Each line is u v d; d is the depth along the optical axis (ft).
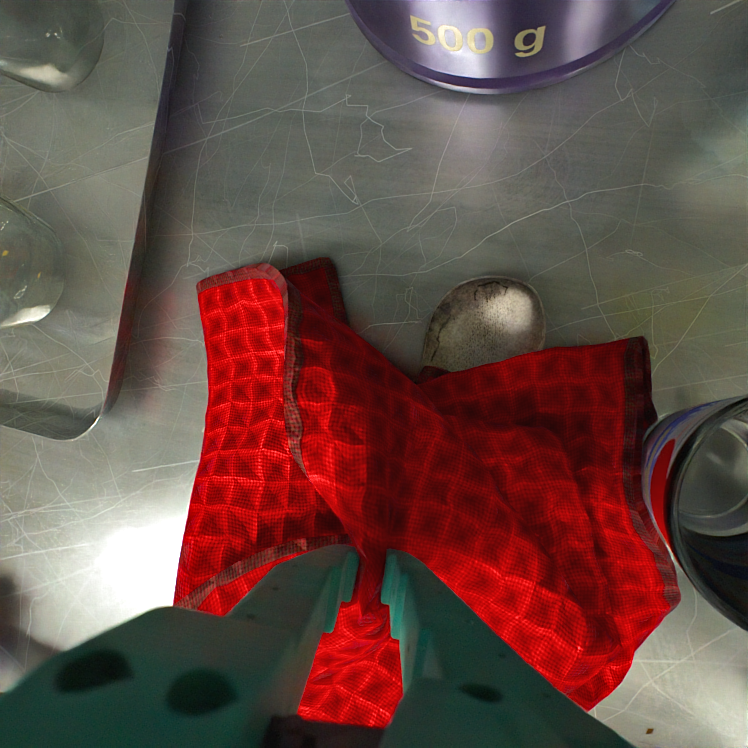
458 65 0.514
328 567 0.332
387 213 0.575
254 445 0.505
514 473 0.457
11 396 0.684
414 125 0.569
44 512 0.677
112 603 0.651
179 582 0.466
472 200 0.553
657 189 0.511
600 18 0.456
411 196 0.569
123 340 0.614
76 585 0.664
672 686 0.502
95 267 0.660
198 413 0.627
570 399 0.481
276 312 0.525
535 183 0.538
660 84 0.512
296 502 0.477
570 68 0.516
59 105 0.676
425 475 0.422
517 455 0.458
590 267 0.524
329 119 0.593
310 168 0.597
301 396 0.377
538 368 0.491
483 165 0.551
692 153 0.504
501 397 0.501
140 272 0.628
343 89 0.589
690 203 0.504
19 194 0.690
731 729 0.492
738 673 0.490
